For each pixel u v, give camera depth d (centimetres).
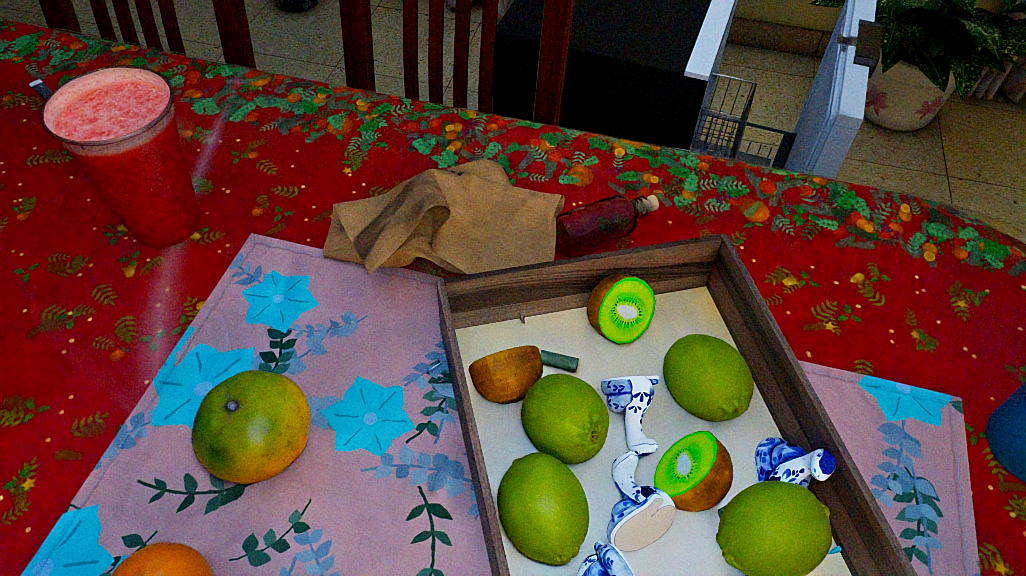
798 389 52.6
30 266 65.5
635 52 121.5
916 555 51.3
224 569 49.5
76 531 50.9
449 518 52.1
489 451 54.8
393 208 64.4
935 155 194.5
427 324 62.5
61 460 54.2
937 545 51.7
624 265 60.2
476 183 68.4
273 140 76.8
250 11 229.0
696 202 72.2
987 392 59.8
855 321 63.9
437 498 53.0
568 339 61.3
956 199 184.3
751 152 193.5
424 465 54.5
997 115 205.7
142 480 53.3
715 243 60.7
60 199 70.8
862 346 62.3
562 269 58.7
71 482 53.2
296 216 70.1
